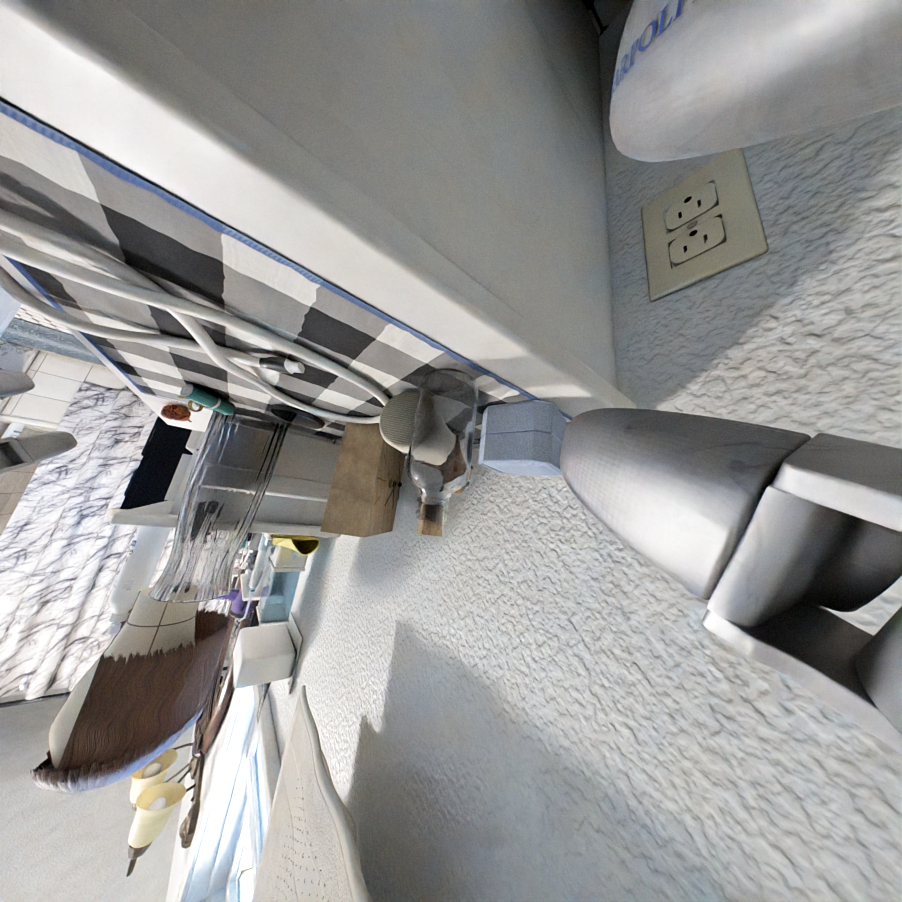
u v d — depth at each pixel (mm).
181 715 459
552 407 203
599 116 349
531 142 222
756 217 201
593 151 313
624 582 208
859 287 158
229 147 77
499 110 199
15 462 231
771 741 141
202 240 106
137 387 300
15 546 1713
